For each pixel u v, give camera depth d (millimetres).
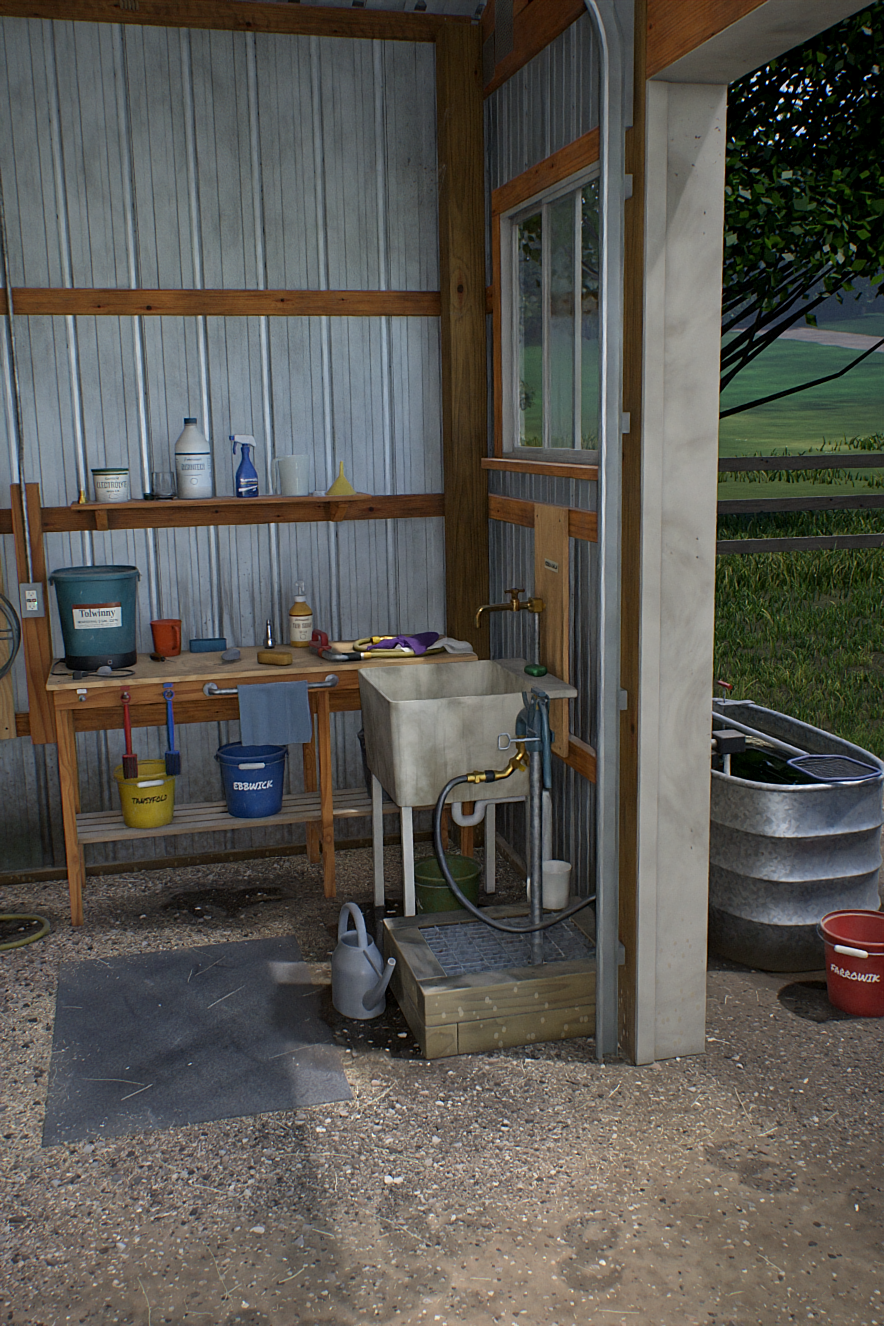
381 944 4112
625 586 3170
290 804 4644
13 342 4361
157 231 4474
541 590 4181
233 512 4678
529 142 4178
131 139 4398
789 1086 3207
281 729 4269
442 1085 3242
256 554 4771
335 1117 3103
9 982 3901
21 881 4729
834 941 3560
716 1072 3281
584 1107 3126
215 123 4456
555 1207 2734
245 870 4831
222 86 4440
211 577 4753
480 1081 3258
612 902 3300
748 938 3879
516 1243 2617
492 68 4381
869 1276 2500
